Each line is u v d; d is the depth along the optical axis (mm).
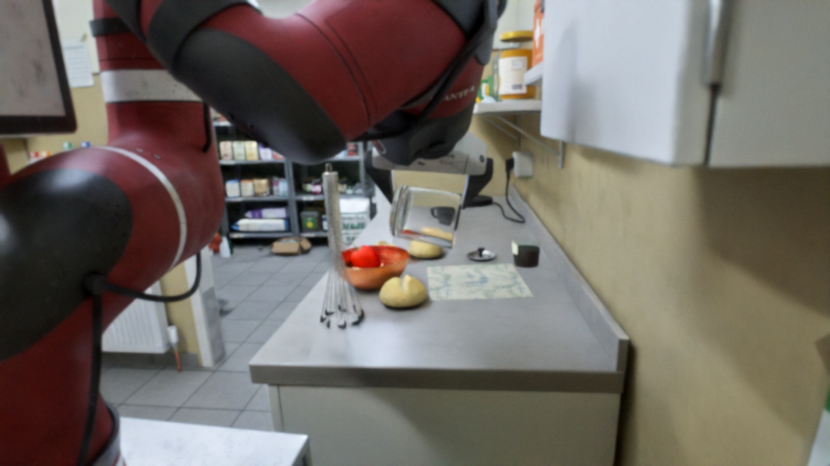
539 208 1337
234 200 4498
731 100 167
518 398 630
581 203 863
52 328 304
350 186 4382
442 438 660
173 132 466
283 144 268
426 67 287
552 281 933
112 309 347
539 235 1191
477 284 929
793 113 165
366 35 258
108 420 408
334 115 264
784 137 168
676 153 174
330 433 679
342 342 709
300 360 659
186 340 2335
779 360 320
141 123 454
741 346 365
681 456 467
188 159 465
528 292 877
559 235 1063
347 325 767
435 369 627
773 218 325
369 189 4728
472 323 757
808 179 291
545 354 650
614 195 674
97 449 382
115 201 329
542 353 653
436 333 727
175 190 401
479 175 511
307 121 256
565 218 1000
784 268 314
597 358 633
